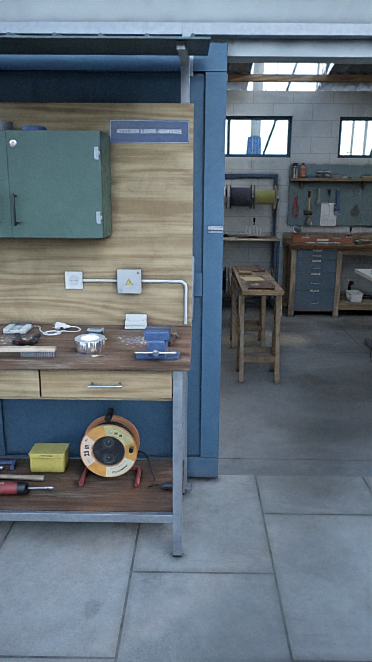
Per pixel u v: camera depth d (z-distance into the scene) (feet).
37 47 7.177
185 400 9.502
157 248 8.811
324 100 23.263
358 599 7.258
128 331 8.705
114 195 8.616
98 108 8.307
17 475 8.819
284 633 6.692
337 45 8.566
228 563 7.934
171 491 8.543
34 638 6.586
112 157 8.478
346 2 8.418
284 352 18.227
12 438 10.071
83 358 7.309
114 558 8.021
